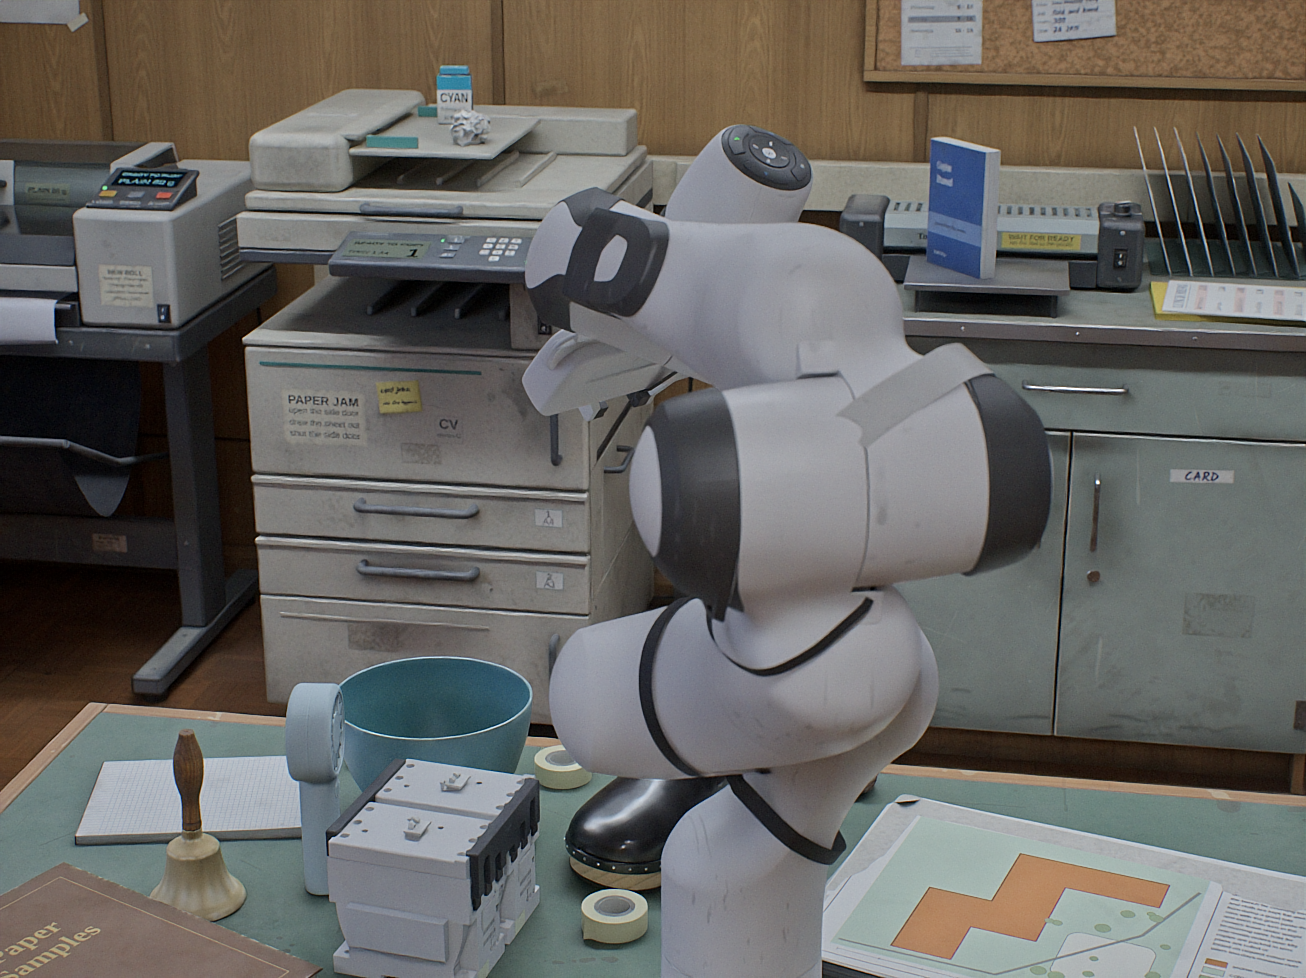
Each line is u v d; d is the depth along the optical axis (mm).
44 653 4189
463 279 3396
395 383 3581
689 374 1466
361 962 1696
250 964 1656
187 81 4250
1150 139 3949
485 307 3801
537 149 3901
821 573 1070
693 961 1412
